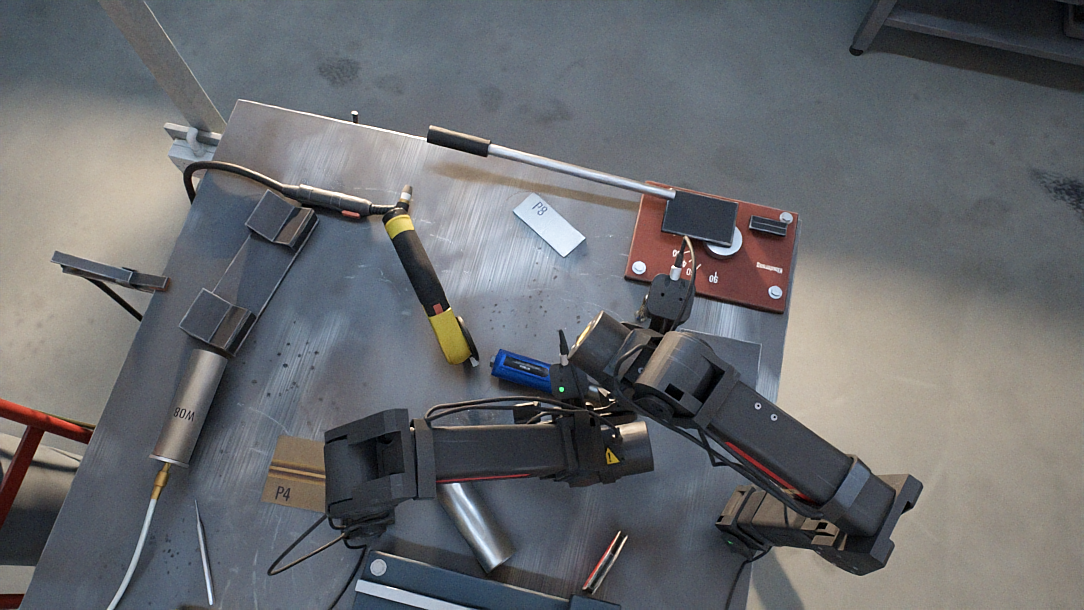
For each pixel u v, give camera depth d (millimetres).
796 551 1941
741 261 1267
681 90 2393
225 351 1214
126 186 2265
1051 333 2140
